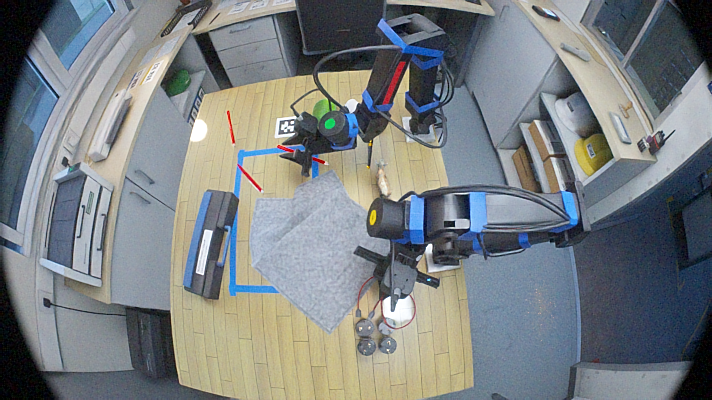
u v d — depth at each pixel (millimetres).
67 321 429
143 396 541
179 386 828
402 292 387
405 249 448
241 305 624
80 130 628
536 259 1359
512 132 1347
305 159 655
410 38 413
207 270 600
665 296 1105
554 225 315
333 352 587
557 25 841
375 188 748
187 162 783
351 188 748
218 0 1222
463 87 1834
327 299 634
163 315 977
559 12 929
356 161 779
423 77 545
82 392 249
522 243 439
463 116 1725
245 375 550
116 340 749
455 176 1553
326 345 594
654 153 557
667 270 1207
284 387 545
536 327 1205
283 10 1104
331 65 1901
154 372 743
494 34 1244
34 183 350
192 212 717
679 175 511
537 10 845
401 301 637
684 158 384
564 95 1011
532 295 1280
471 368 563
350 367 573
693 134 301
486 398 1064
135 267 716
